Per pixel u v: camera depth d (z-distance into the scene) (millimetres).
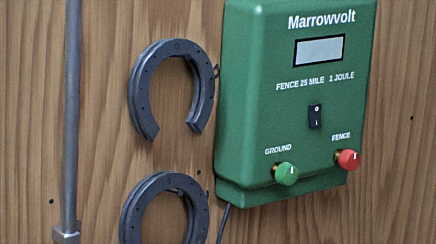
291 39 1327
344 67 1400
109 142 1294
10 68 1182
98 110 1271
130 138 1312
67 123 1217
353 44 1398
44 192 1256
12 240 1247
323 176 1456
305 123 1384
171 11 1296
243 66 1318
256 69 1309
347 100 1421
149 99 1313
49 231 1276
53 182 1260
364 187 1610
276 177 1355
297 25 1326
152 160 1343
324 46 1365
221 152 1378
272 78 1326
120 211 1334
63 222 1255
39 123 1225
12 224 1241
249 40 1303
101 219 1319
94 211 1309
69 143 1223
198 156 1388
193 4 1314
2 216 1230
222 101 1362
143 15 1272
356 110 1437
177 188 1338
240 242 1480
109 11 1241
